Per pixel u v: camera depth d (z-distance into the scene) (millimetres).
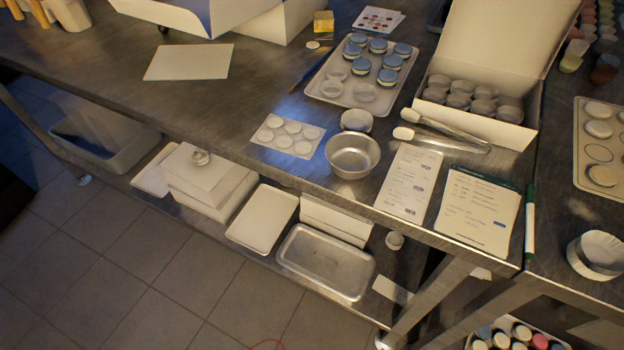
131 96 717
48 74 776
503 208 517
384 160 587
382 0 978
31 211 1608
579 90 697
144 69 780
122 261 1432
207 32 608
